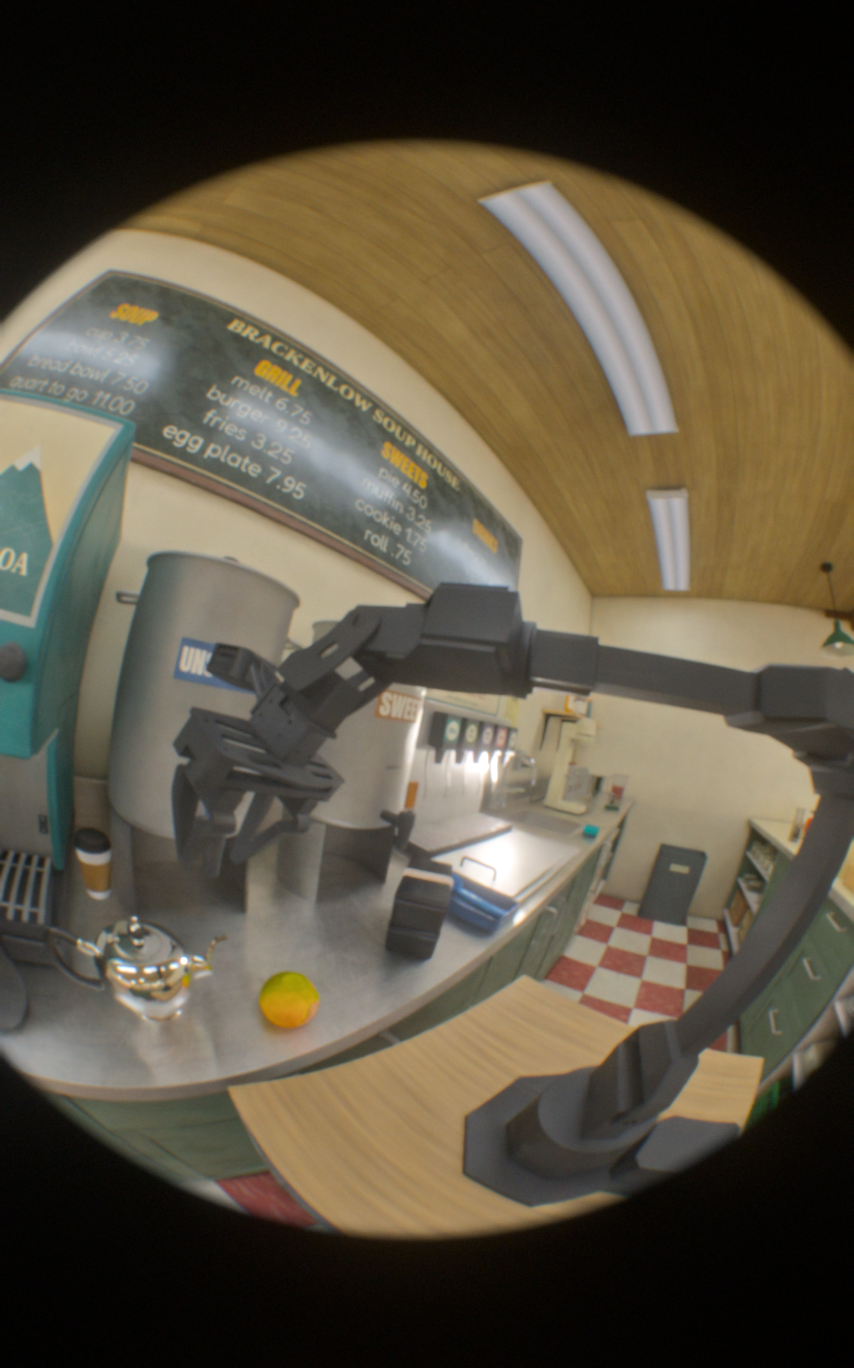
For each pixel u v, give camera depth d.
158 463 0.509
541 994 0.355
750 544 1.361
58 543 0.169
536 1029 0.277
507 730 1.225
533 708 2.077
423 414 1.131
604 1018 0.277
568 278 0.411
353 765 0.571
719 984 0.103
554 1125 0.084
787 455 0.618
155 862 0.481
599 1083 0.113
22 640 0.156
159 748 0.331
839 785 0.086
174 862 0.512
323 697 0.215
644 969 1.258
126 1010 0.151
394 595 1.132
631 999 1.016
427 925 0.441
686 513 1.378
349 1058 0.281
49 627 0.186
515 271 0.465
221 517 0.679
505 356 0.895
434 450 1.166
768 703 0.109
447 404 1.234
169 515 0.582
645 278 0.285
